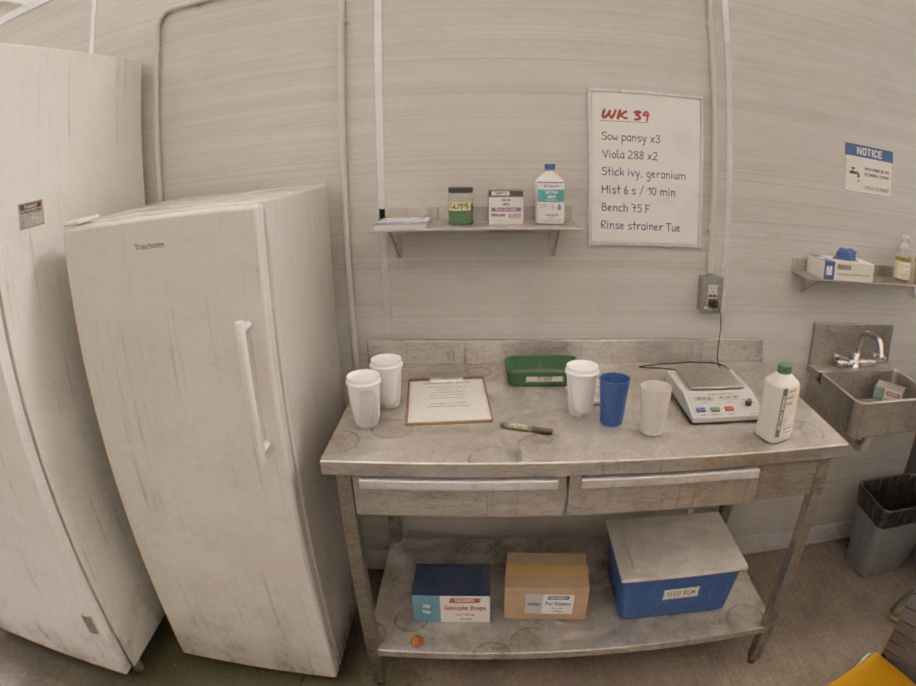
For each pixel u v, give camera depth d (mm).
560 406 1607
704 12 1540
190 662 1668
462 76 1654
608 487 1336
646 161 1710
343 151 1717
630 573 1623
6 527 1258
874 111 1594
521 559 1815
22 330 1161
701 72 1611
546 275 1853
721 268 1822
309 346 1578
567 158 1729
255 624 1574
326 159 1748
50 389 1279
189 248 1199
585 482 1332
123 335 1273
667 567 1631
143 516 1456
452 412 1577
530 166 1742
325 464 1342
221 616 1573
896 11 1441
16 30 1539
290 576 1493
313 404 1607
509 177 1755
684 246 1791
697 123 1660
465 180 1762
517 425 1474
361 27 1604
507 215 1677
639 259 1825
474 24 1596
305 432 1525
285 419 1368
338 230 1823
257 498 1408
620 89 1636
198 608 1570
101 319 1261
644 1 1543
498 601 1810
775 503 2124
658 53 1600
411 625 1704
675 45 1587
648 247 1811
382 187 1773
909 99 1559
